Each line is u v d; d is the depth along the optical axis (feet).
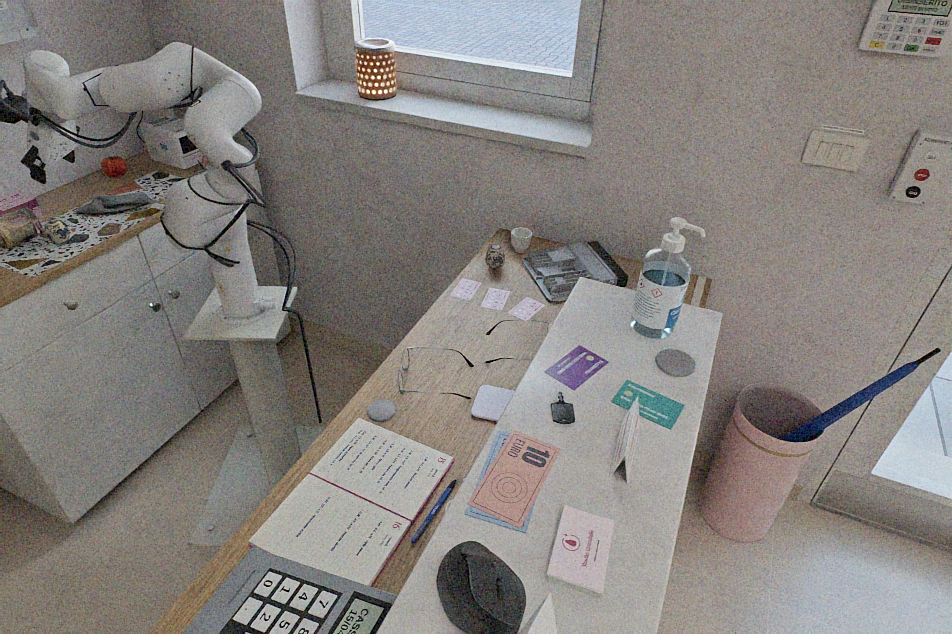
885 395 5.393
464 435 3.803
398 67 6.219
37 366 5.051
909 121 4.214
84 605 5.401
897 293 4.873
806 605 5.541
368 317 7.735
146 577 5.613
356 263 7.281
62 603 5.412
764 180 4.818
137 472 6.542
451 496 3.441
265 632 2.659
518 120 5.692
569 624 1.929
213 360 6.951
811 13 4.109
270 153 6.880
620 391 2.767
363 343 8.011
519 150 5.562
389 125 6.004
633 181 5.271
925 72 4.032
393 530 3.215
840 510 6.295
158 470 6.568
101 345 5.551
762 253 5.147
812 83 4.326
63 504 5.646
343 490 3.413
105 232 5.424
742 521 5.843
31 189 5.932
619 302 3.327
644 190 5.274
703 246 5.331
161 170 6.487
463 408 3.987
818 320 5.268
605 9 5.129
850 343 5.262
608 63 4.823
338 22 6.224
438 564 2.080
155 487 6.395
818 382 5.594
